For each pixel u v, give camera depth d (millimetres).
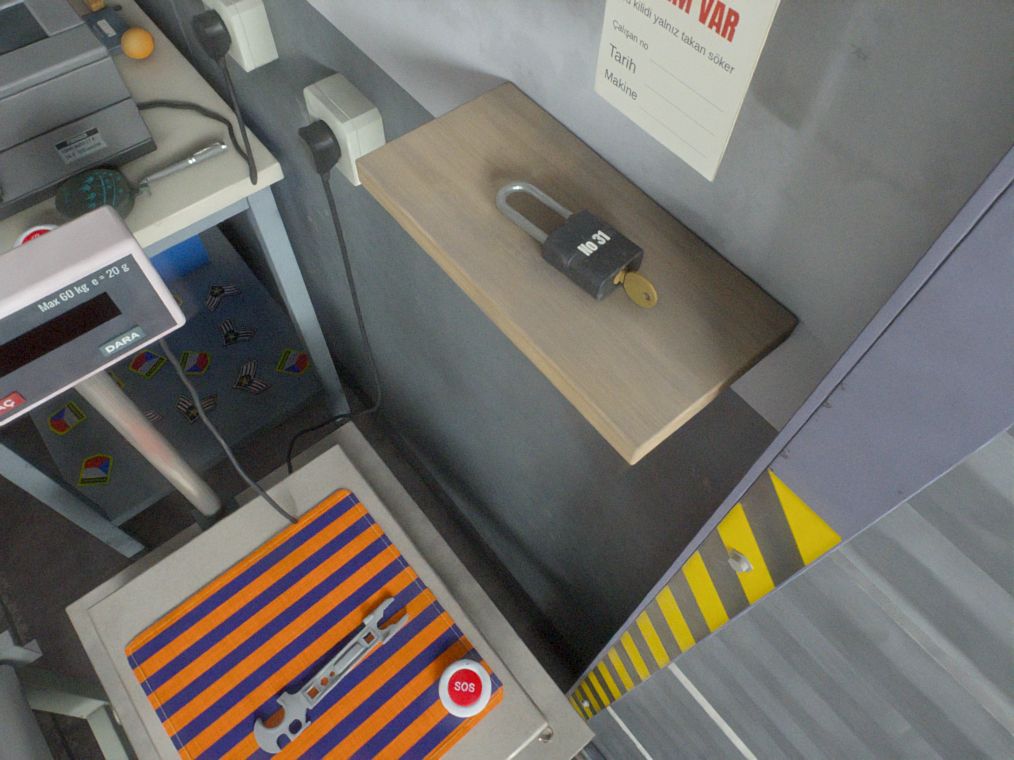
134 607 960
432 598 975
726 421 520
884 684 435
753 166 369
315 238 1237
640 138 427
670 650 635
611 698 945
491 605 1072
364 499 1048
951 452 256
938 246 216
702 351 389
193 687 909
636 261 403
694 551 480
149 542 1625
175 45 1287
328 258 1241
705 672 696
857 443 293
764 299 408
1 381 619
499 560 1500
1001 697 372
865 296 357
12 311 579
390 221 872
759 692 613
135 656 926
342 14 661
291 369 1637
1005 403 227
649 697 866
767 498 370
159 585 976
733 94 270
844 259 355
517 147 466
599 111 444
